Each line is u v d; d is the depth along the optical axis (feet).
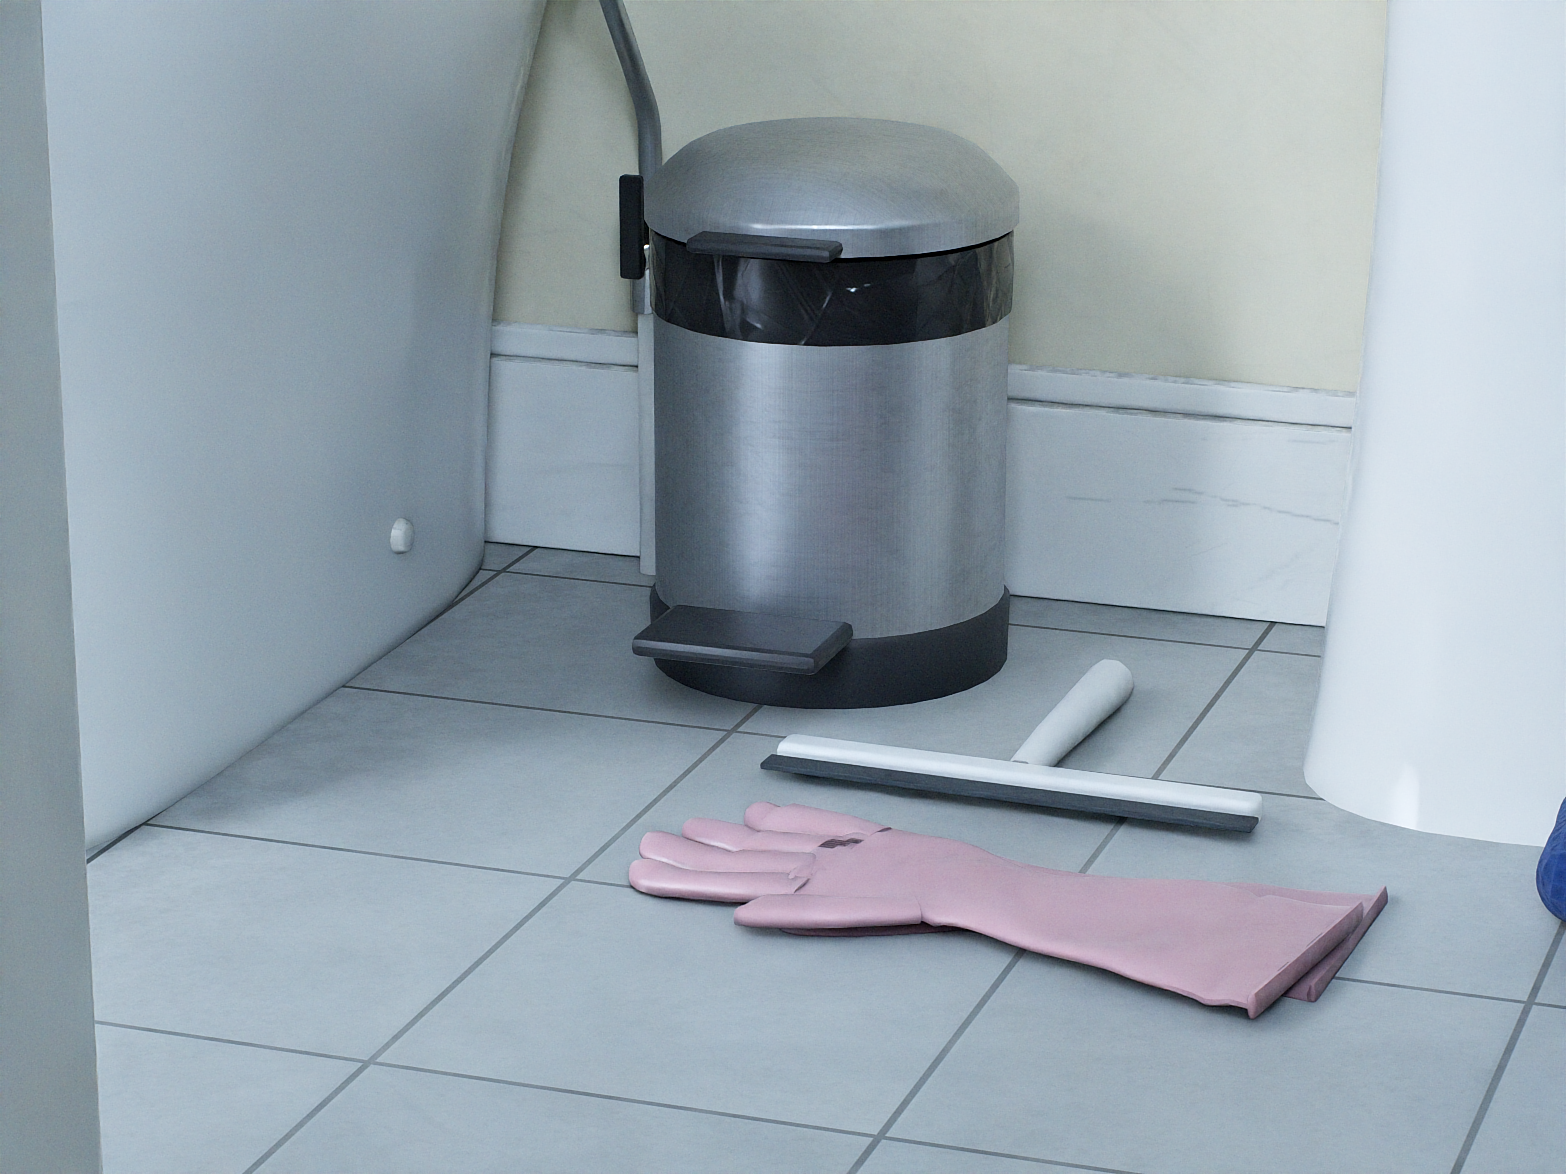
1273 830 5.758
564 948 5.333
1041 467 6.741
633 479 6.994
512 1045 5.029
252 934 5.378
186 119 5.335
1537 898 5.508
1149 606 6.746
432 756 6.054
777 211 6.060
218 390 5.729
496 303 7.046
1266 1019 5.110
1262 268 6.576
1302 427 6.584
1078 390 6.703
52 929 0.549
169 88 5.264
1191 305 6.633
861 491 6.174
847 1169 4.690
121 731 5.675
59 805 0.547
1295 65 6.466
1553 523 5.637
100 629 5.583
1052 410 6.707
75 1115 0.560
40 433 0.532
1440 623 5.719
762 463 6.180
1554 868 5.330
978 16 6.616
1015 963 5.285
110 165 5.233
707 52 6.789
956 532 6.270
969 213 6.121
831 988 5.204
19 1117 0.545
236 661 5.963
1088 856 5.658
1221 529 6.667
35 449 0.531
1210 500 6.660
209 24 5.283
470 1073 4.948
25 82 0.520
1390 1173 4.681
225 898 5.502
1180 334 6.653
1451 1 5.541
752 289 6.099
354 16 5.710
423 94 6.094
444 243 6.425
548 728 6.177
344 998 5.171
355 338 6.162
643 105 6.686
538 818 5.801
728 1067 4.966
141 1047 5.022
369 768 6.003
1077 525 6.749
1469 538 5.682
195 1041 5.040
